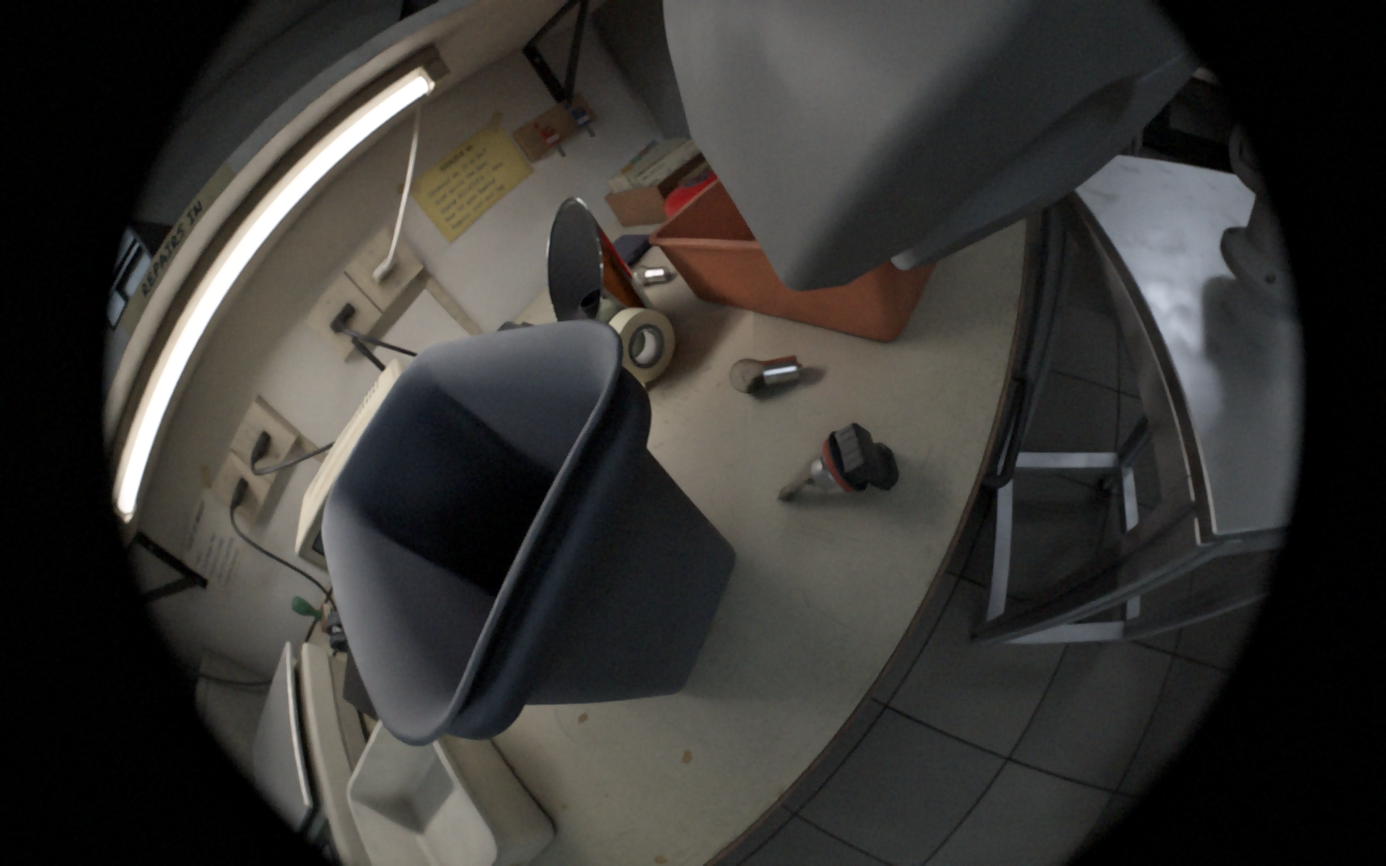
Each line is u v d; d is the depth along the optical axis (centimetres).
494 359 15.0
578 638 9.6
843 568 16.8
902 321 22.4
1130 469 51.2
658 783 12.7
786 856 42.7
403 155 36.6
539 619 7.2
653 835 10.5
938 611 69.8
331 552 12.0
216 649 18.6
